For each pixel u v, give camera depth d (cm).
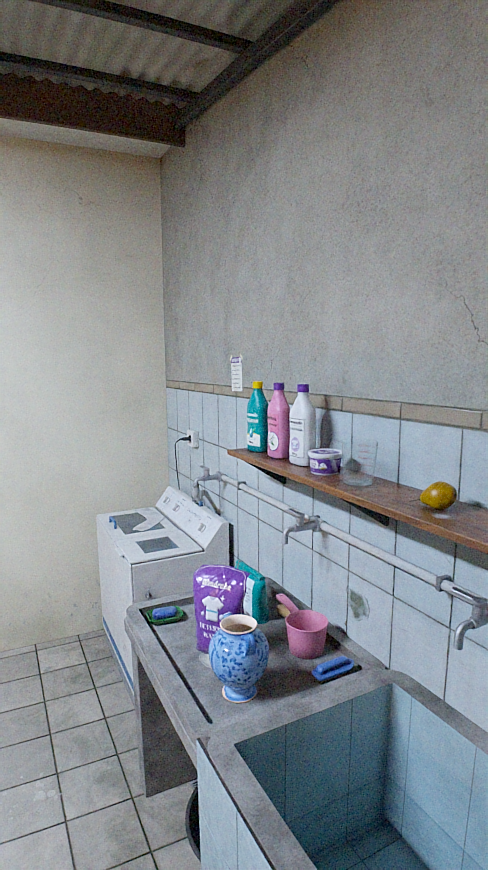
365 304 140.0
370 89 130.5
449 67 107.5
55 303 274.1
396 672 135.4
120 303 290.0
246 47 178.5
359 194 138.3
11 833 168.2
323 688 132.4
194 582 153.8
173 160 269.2
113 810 179.1
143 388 302.4
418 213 119.9
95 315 284.5
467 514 104.7
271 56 172.9
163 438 312.0
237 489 216.4
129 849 163.5
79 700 241.7
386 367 134.4
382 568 141.6
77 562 297.2
